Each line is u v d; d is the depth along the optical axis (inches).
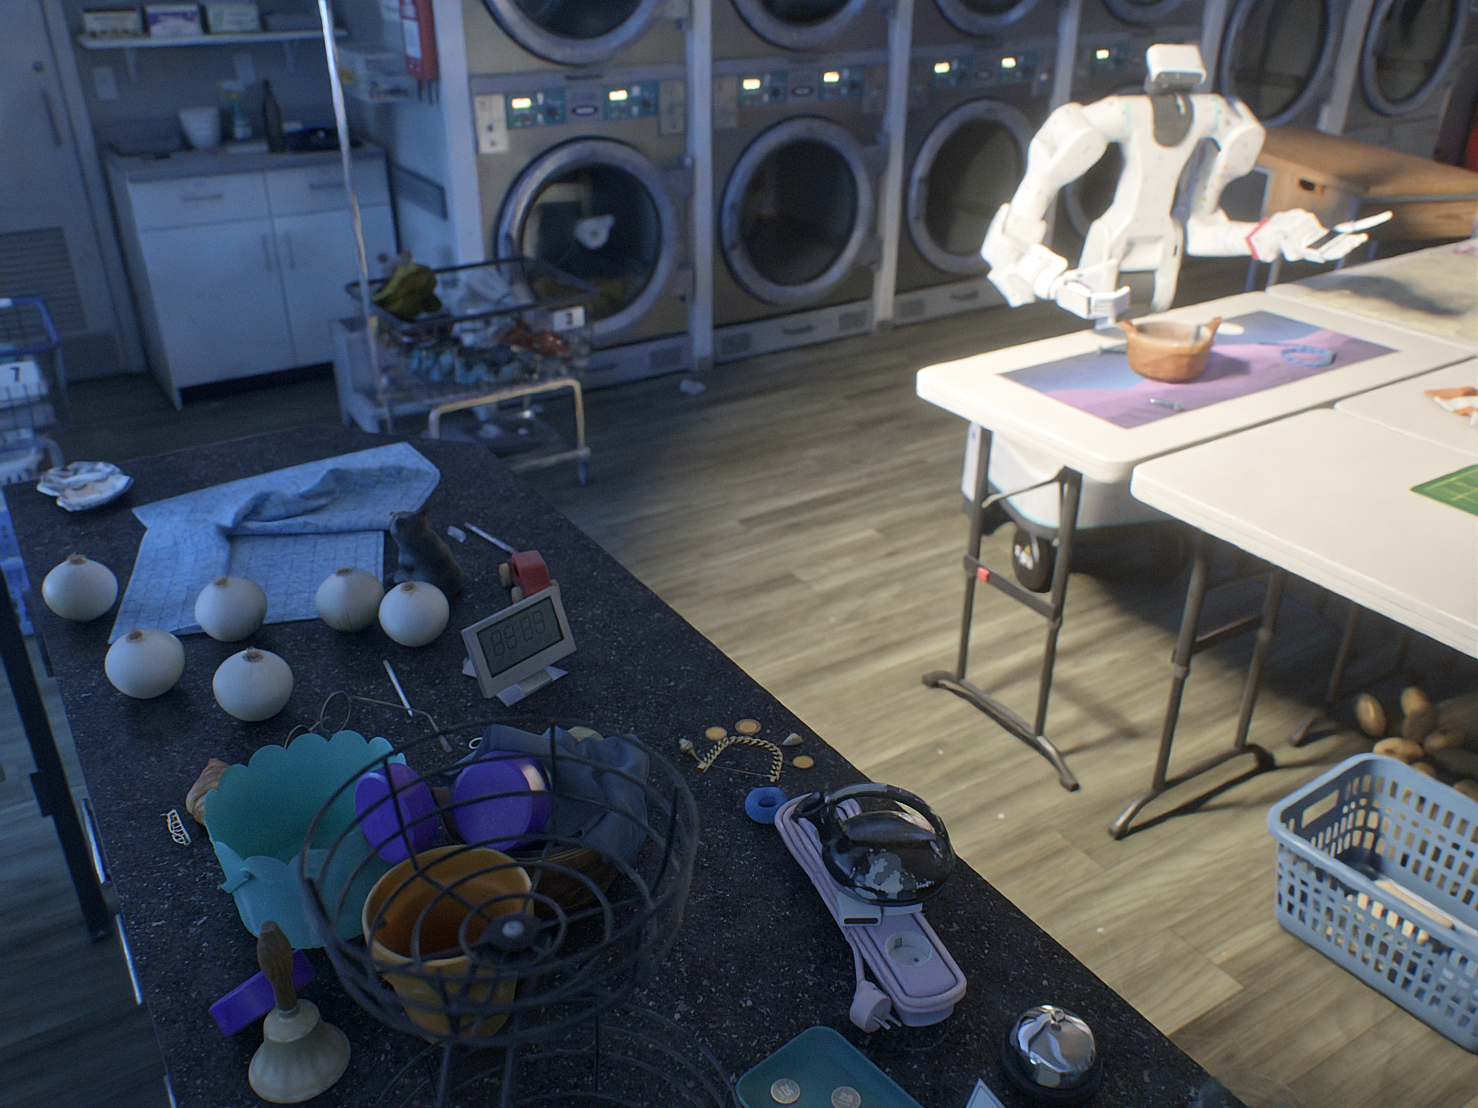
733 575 147.18
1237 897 100.69
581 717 59.98
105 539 75.98
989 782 113.37
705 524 158.93
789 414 192.28
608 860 32.09
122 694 61.51
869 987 43.38
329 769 51.27
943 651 132.78
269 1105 40.91
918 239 221.66
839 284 215.92
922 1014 43.52
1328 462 94.09
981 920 48.35
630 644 65.78
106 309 200.87
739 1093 40.54
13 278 192.30
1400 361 114.26
